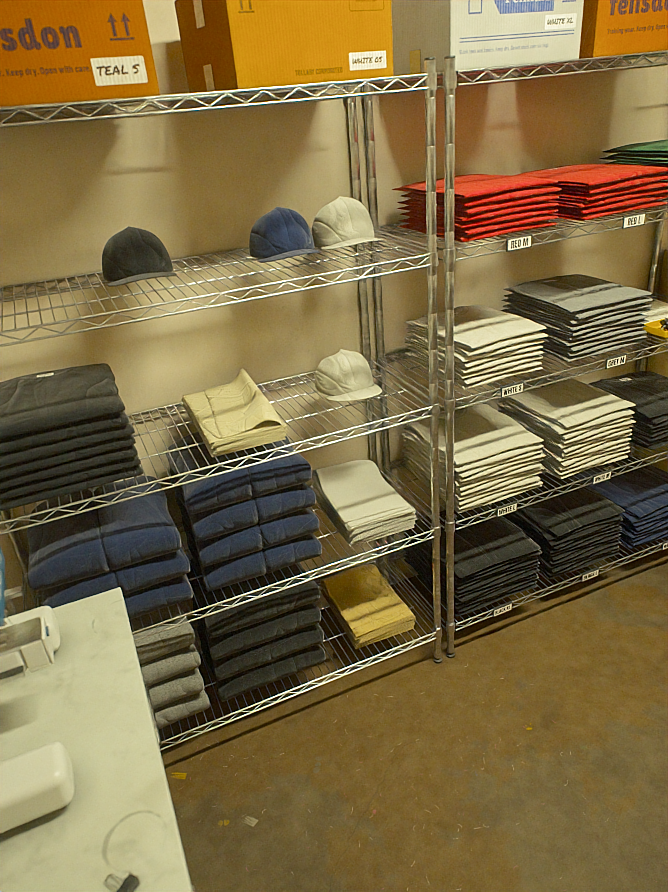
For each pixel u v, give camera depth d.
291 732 2.136
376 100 1.927
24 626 1.229
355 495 2.130
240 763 2.052
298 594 1.994
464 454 2.087
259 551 1.885
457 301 2.313
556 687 2.210
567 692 2.189
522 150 2.182
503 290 2.373
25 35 1.247
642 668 2.253
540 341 1.993
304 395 2.216
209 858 1.805
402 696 2.226
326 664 2.178
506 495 2.180
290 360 2.144
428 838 1.804
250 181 1.874
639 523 2.530
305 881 1.732
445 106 1.557
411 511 2.054
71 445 1.536
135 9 1.297
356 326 2.192
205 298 1.953
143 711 1.292
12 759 1.116
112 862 1.040
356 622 2.249
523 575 2.366
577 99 2.190
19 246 1.710
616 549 2.539
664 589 2.583
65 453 1.547
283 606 1.983
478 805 1.874
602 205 1.883
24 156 1.639
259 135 1.836
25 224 1.696
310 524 1.910
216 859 1.801
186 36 1.555
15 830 1.101
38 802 1.079
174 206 1.820
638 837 1.767
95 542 1.665
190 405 1.904
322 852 1.794
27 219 1.694
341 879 1.729
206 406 1.889
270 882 1.738
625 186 1.867
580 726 2.073
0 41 1.236
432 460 1.967
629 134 2.326
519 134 2.155
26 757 1.115
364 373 1.961
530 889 1.675
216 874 1.767
